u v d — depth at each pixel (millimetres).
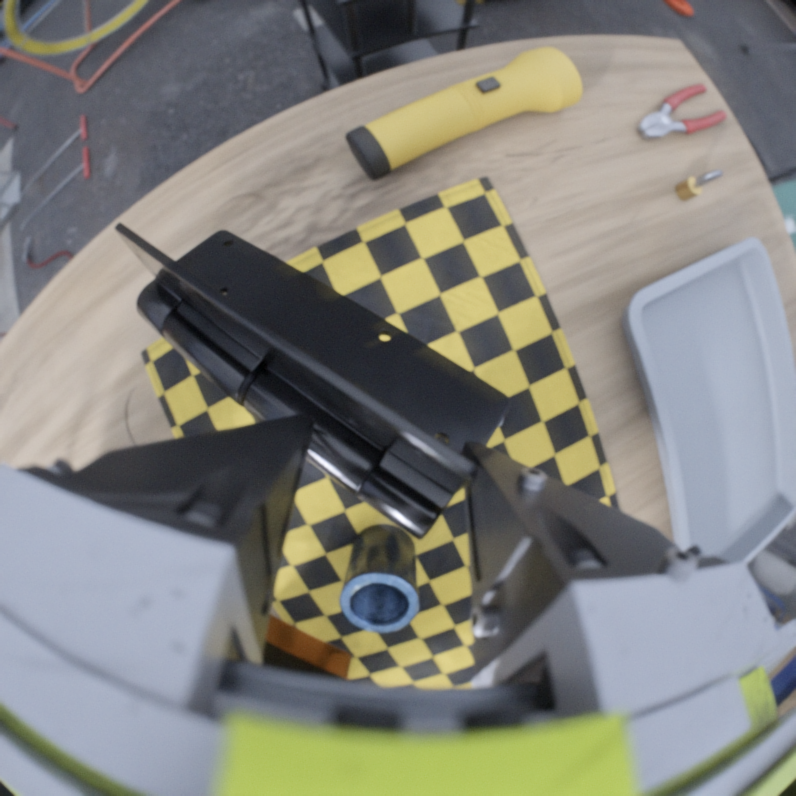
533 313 298
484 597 70
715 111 263
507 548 66
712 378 298
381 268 296
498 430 309
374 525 315
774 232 279
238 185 290
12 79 971
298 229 294
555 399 305
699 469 308
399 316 300
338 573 325
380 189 290
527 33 1024
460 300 298
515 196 288
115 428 316
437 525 318
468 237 292
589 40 261
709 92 260
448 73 274
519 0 994
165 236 295
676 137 273
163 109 1079
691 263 290
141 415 314
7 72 948
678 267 291
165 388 309
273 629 314
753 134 1018
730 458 307
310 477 315
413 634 332
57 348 308
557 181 286
